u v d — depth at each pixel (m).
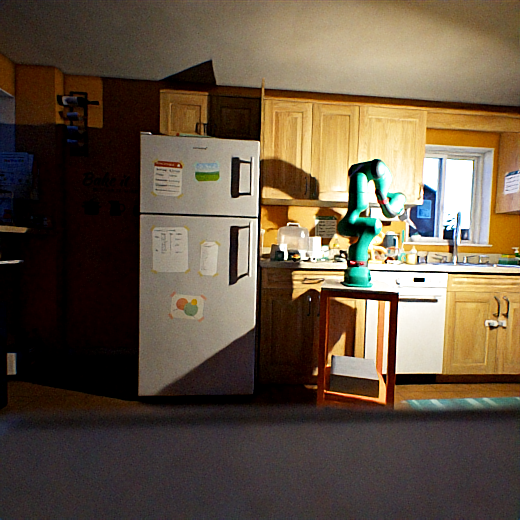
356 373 1.585
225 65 2.205
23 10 1.731
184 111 2.156
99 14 1.746
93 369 2.262
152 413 0.154
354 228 1.611
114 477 0.116
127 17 1.763
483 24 1.743
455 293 2.093
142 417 0.152
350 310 2.041
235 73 2.303
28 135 2.283
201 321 1.810
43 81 2.273
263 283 1.980
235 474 0.119
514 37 1.840
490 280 2.114
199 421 0.154
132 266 2.489
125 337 2.512
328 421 0.157
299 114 2.229
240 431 0.147
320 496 0.109
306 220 2.589
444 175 2.778
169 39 1.942
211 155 1.768
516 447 0.140
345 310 2.036
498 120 2.381
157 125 2.451
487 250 2.737
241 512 0.102
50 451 0.129
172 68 2.260
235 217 1.861
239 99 2.182
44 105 2.282
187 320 1.803
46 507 0.102
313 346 2.028
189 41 1.956
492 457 0.133
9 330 2.268
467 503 0.108
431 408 0.167
